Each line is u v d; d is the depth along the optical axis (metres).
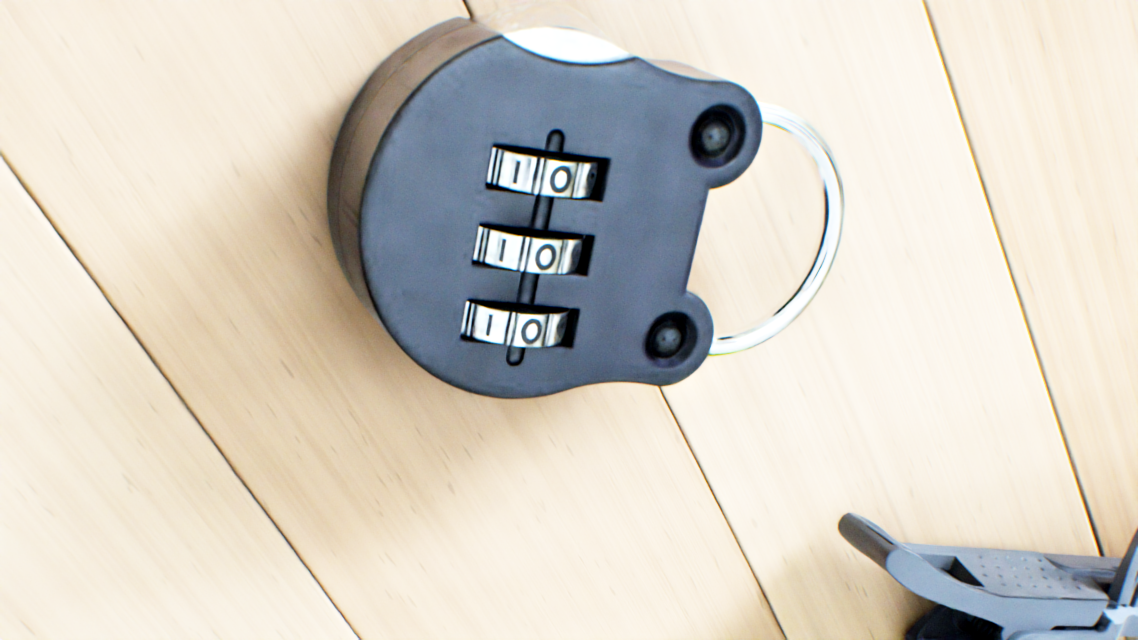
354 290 0.148
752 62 0.154
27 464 0.148
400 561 0.167
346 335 0.153
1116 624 0.191
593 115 0.137
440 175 0.135
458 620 0.173
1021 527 0.196
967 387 0.183
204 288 0.146
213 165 0.141
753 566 0.184
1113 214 0.178
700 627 0.186
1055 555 0.198
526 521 0.170
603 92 0.136
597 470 0.170
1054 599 0.187
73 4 0.130
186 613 0.161
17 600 0.154
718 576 0.183
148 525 0.155
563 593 0.176
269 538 0.160
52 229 0.139
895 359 0.177
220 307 0.147
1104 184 0.176
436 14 0.141
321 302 0.150
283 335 0.150
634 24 0.148
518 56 0.132
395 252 0.137
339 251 0.145
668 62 0.148
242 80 0.138
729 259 0.164
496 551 0.171
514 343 0.143
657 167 0.142
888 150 0.164
